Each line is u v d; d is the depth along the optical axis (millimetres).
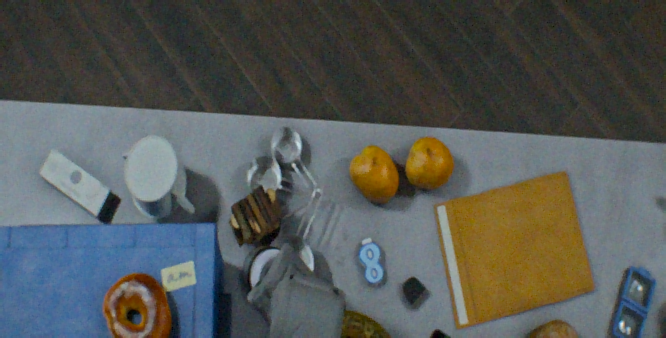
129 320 1111
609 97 2351
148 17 2391
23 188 1335
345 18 2405
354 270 1309
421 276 1308
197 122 1379
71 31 2372
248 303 1288
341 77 2347
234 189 1345
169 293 1124
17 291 1118
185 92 2321
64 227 1149
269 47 2370
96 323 1108
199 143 1367
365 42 2383
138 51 2357
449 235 1327
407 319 1287
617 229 1339
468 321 1286
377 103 2325
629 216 1347
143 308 1089
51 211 1325
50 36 2366
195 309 1120
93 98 2309
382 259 1315
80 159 1353
